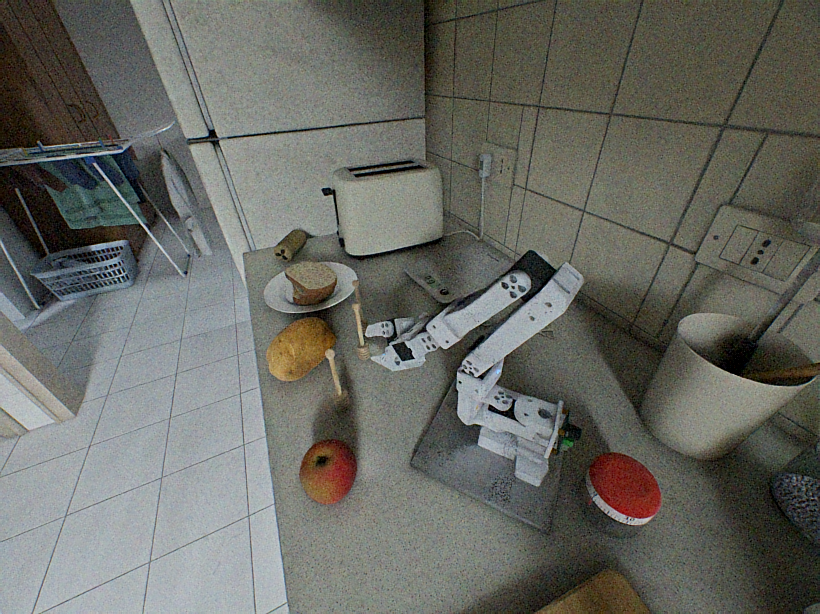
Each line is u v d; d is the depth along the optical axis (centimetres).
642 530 33.5
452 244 87.5
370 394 48.5
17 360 133.1
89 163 196.4
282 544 33.6
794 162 34.8
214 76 69.4
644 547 32.3
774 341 36.3
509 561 31.8
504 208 78.3
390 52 81.2
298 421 45.2
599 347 54.7
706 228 43.4
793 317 38.3
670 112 43.4
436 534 33.8
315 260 82.9
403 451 41.2
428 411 45.8
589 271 61.7
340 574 31.4
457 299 35.7
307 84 77.2
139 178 341.1
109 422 151.8
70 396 155.4
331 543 33.5
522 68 62.5
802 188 34.8
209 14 64.5
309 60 75.0
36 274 218.3
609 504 30.8
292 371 47.6
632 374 49.9
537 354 53.9
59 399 148.3
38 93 209.6
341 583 30.9
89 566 107.4
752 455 39.3
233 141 76.6
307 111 80.0
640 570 30.9
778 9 33.0
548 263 27.6
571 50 53.0
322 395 48.7
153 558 108.5
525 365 52.1
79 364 183.3
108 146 214.9
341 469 34.4
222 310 220.1
